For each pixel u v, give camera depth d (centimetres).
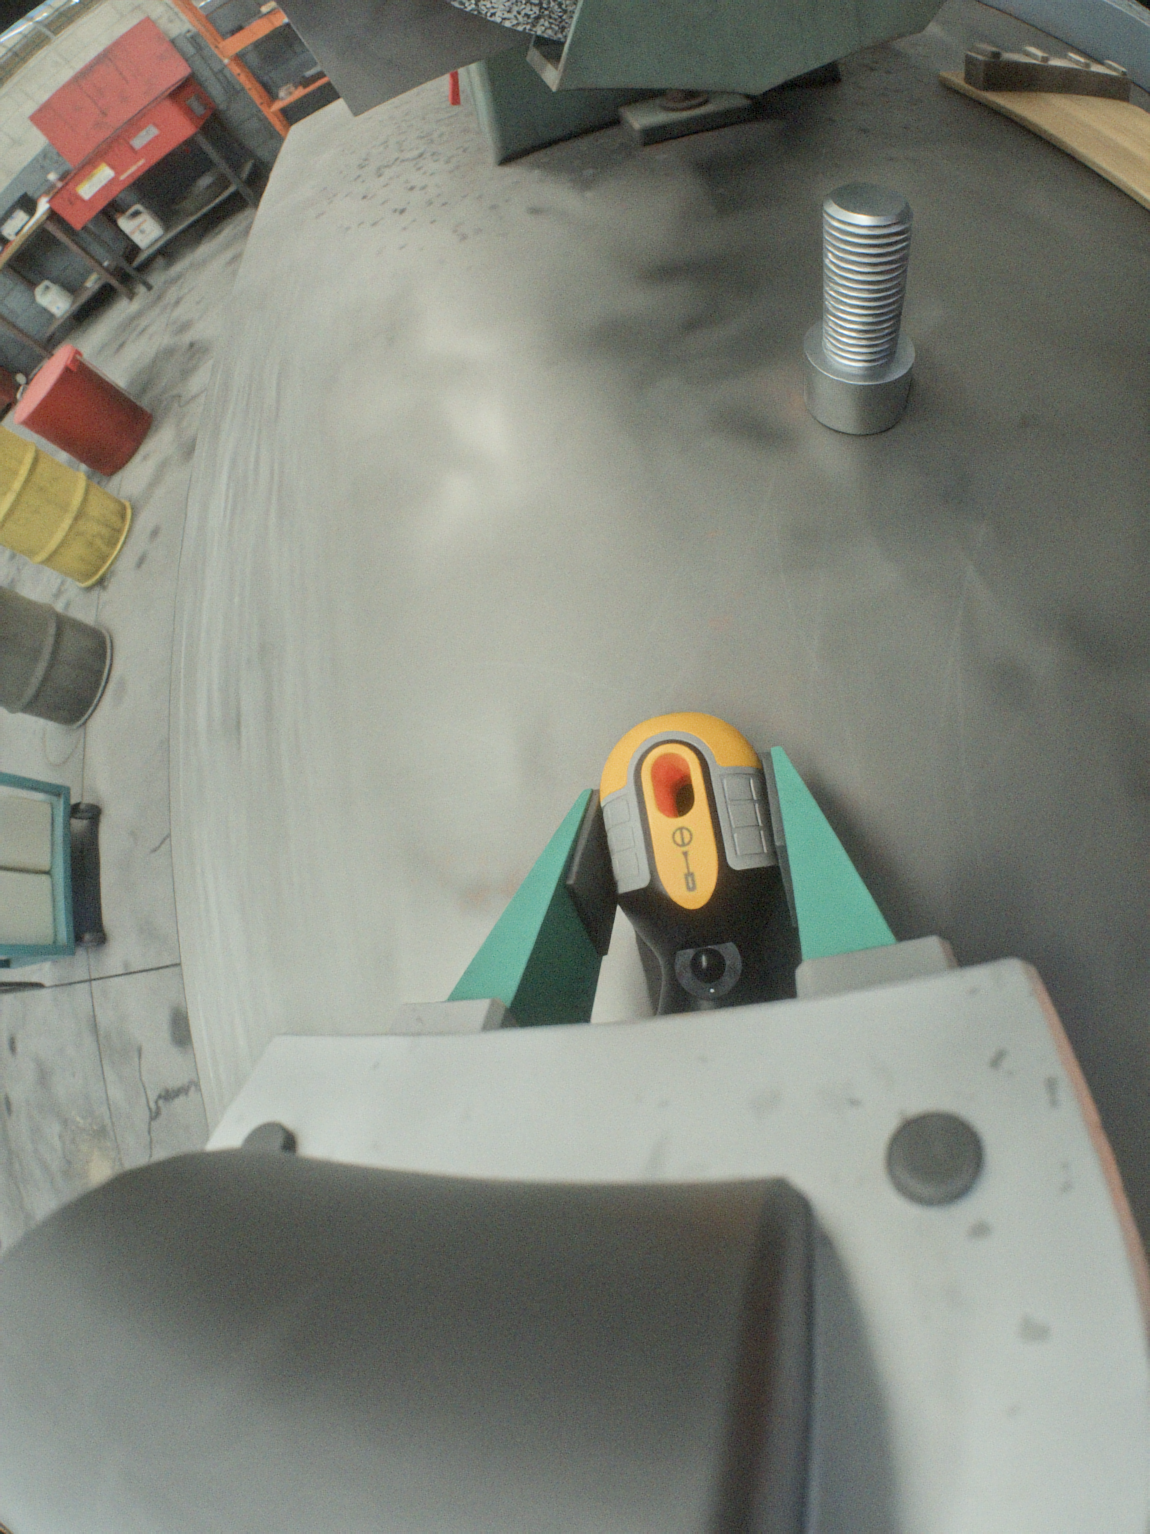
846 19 9.6
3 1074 152.7
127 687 157.2
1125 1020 10.5
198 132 165.9
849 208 9.0
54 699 147.7
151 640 157.5
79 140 153.4
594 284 18.7
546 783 15.5
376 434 20.0
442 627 17.3
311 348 22.8
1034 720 12.4
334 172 28.7
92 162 150.0
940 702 13.1
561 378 18.1
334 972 16.2
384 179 26.0
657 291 17.9
